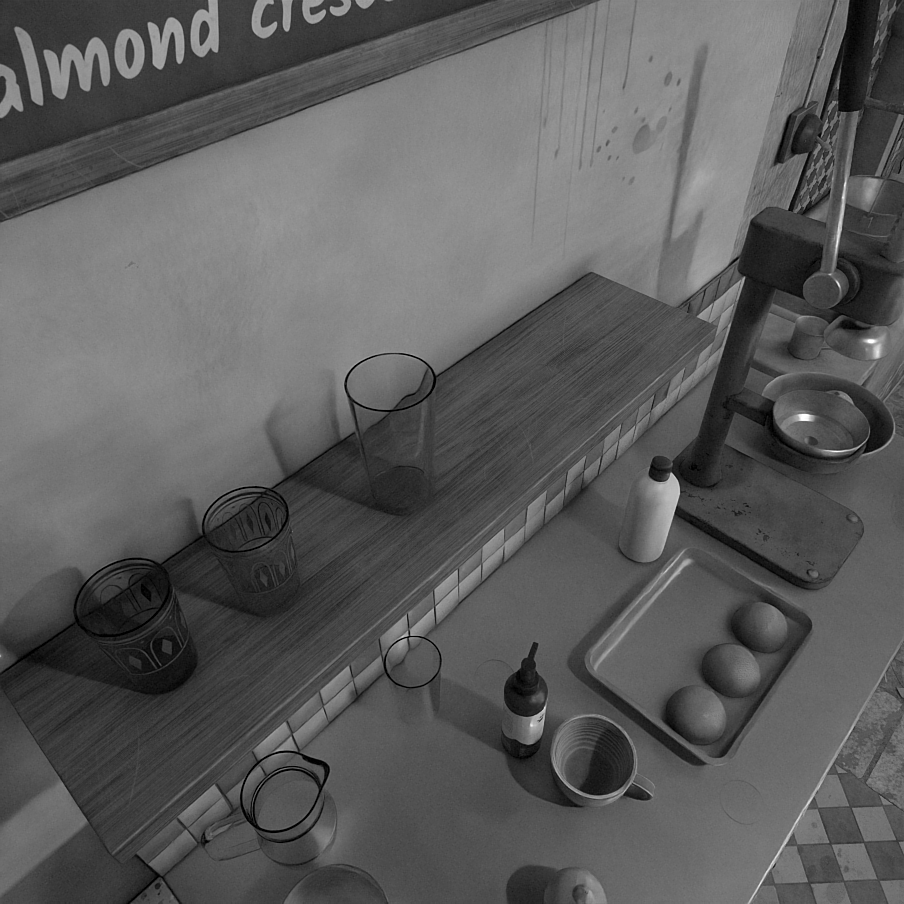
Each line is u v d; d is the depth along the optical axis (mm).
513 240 733
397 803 869
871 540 1125
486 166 647
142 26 375
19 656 529
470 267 702
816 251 845
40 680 514
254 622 544
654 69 770
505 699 821
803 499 1158
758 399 1053
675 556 1079
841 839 1609
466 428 687
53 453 471
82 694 506
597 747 897
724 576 1076
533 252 770
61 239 409
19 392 434
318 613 548
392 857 828
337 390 646
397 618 561
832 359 1817
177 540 591
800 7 971
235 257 500
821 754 897
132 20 370
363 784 886
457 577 1012
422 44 505
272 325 554
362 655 913
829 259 810
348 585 565
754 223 882
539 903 792
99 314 448
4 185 358
